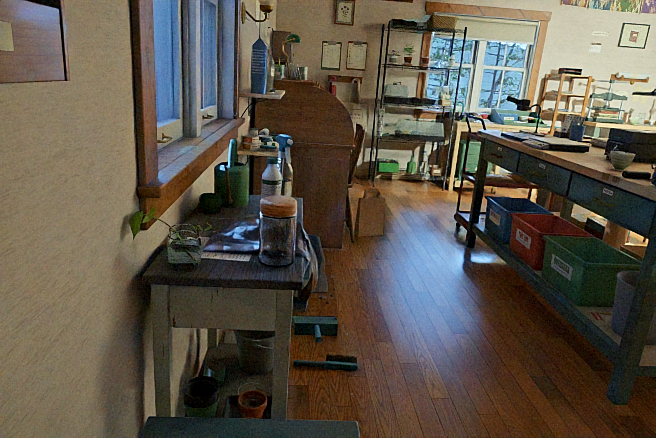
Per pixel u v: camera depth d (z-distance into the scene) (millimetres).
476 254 3651
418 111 5885
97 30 781
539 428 1834
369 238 3835
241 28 2562
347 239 3774
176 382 1476
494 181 3917
